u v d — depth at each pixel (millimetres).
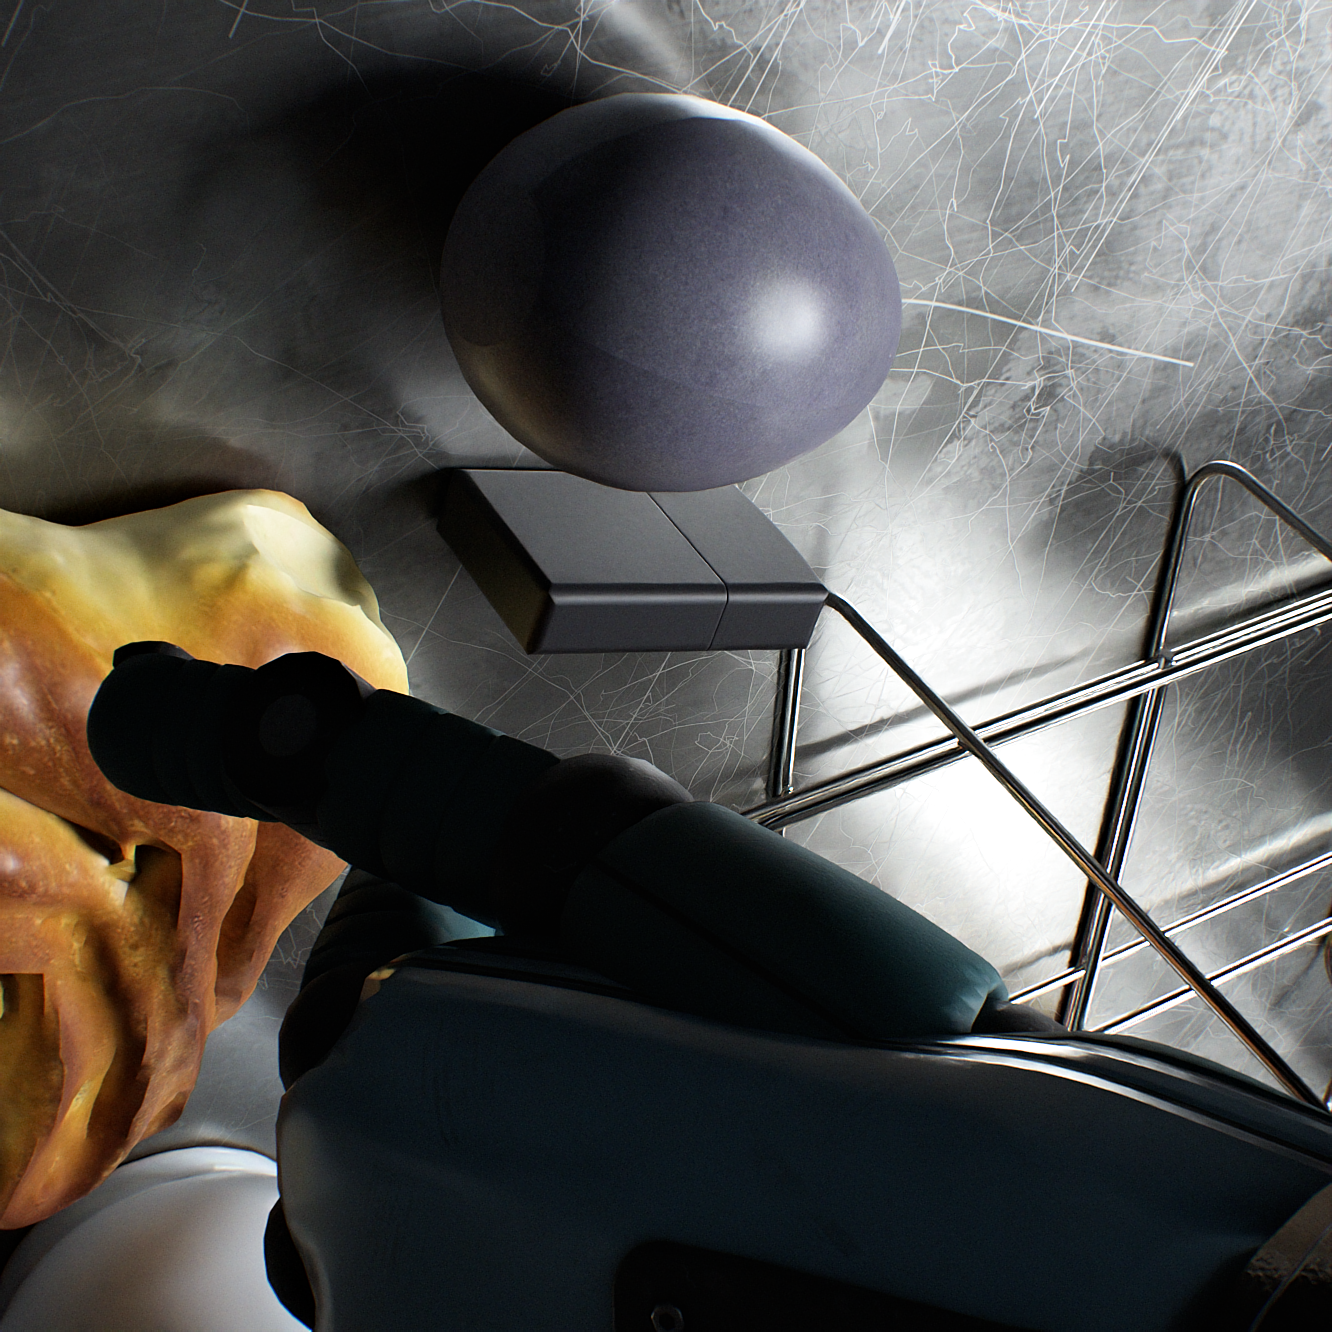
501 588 383
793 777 494
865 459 448
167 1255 426
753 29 374
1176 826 584
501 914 191
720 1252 160
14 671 325
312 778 200
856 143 400
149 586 347
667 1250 161
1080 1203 150
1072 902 580
